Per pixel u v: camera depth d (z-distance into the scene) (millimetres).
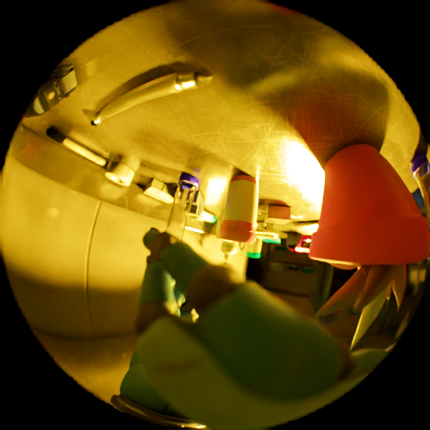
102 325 100
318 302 1069
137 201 214
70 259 90
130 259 205
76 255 103
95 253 139
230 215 123
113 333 112
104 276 146
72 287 78
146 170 152
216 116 62
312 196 135
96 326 86
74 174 94
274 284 1976
